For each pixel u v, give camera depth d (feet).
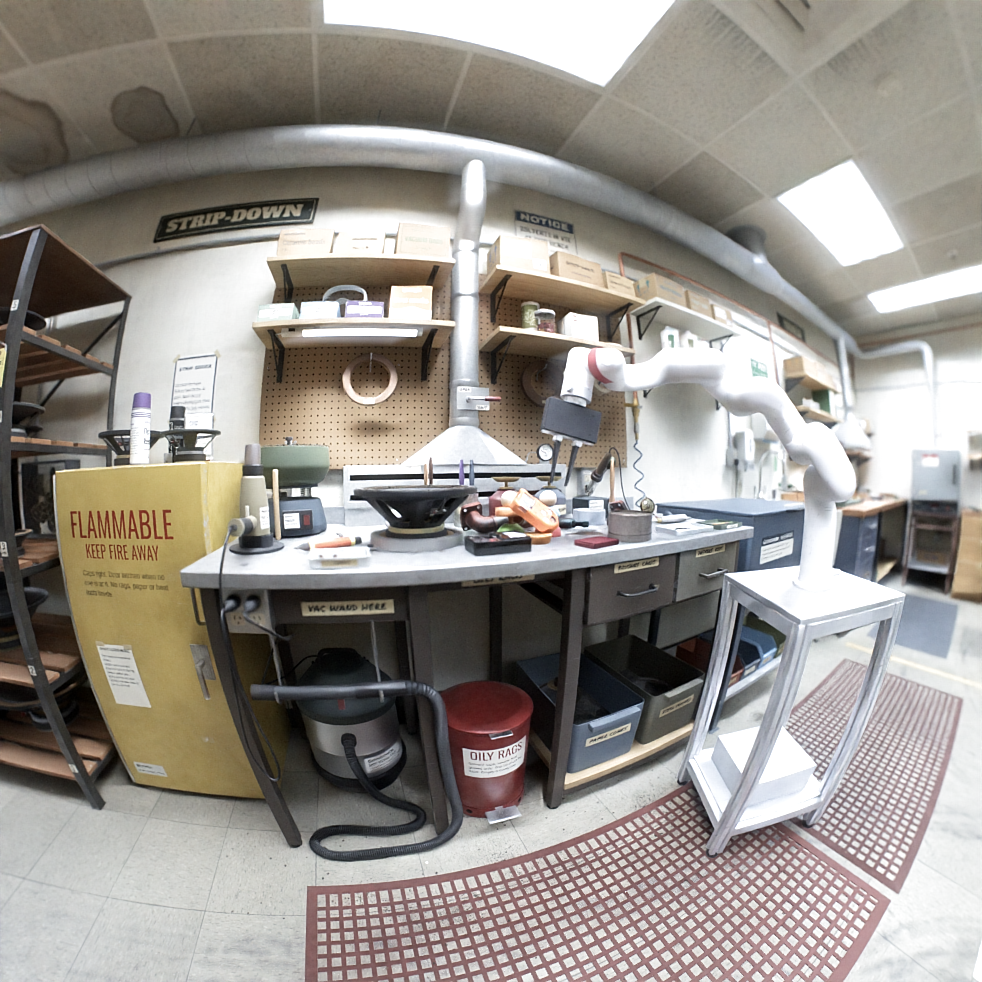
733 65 2.010
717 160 3.898
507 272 4.048
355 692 2.234
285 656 3.864
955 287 3.890
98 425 3.102
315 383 4.075
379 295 4.234
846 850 1.336
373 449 4.348
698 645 4.997
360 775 2.730
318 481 3.473
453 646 4.877
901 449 7.796
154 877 1.222
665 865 1.972
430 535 2.965
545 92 3.186
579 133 3.999
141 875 1.176
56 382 2.734
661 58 2.250
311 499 3.405
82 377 2.922
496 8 1.831
